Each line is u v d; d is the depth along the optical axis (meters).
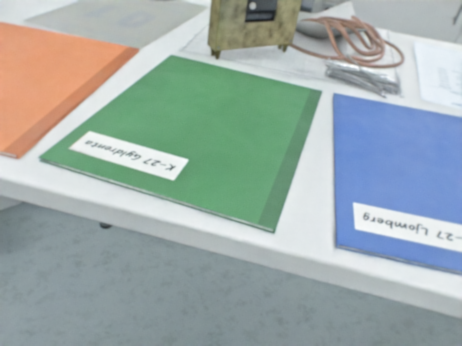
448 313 0.348
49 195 0.384
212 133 0.479
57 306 1.115
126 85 0.560
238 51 0.705
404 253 0.360
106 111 0.490
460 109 0.626
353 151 0.484
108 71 0.576
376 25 2.075
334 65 0.674
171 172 0.412
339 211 0.395
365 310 1.222
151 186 0.392
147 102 0.519
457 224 0.400
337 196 0.413
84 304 1.130
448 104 0.633
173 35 0.733
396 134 0.529
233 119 0.511
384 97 0.622
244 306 1.184
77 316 1.099
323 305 1.219
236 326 1.131
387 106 0.592
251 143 0.472
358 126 0.534
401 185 0.441
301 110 0.551
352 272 0.348
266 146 0.471
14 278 1.169
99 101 0.518
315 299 1.233
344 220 0.385
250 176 0.422
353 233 0.373
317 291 1.257
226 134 0.481
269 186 0.413
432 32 2.033
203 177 0.412
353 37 0.842
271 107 0.548
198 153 0.444
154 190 0.388
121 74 0.585
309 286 1.269
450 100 0.645
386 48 0.810
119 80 0.570
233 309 1.172
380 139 0.514
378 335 1.160
